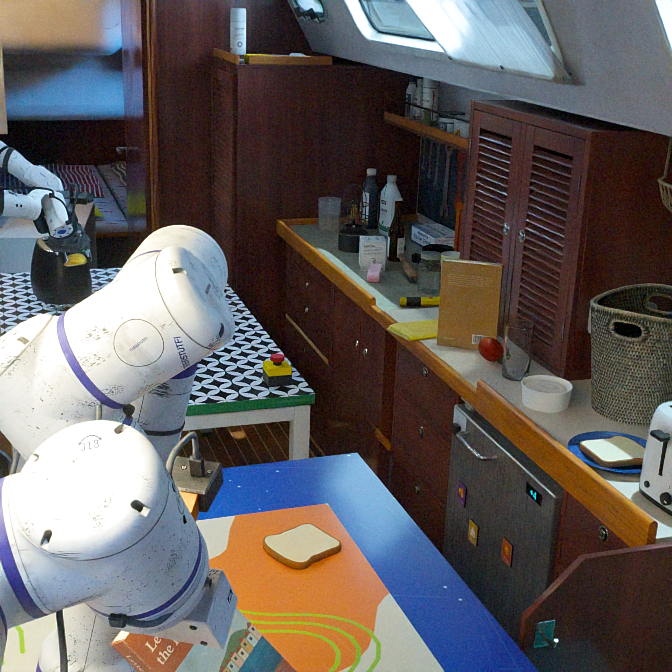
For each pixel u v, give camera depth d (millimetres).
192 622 813
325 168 4220
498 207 2779
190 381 1063
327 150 4198
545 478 2189
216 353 3126
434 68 3245
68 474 679
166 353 882
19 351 886
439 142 3693
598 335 2254
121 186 6910
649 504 1928
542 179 2563
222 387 2866
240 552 1787
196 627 821
